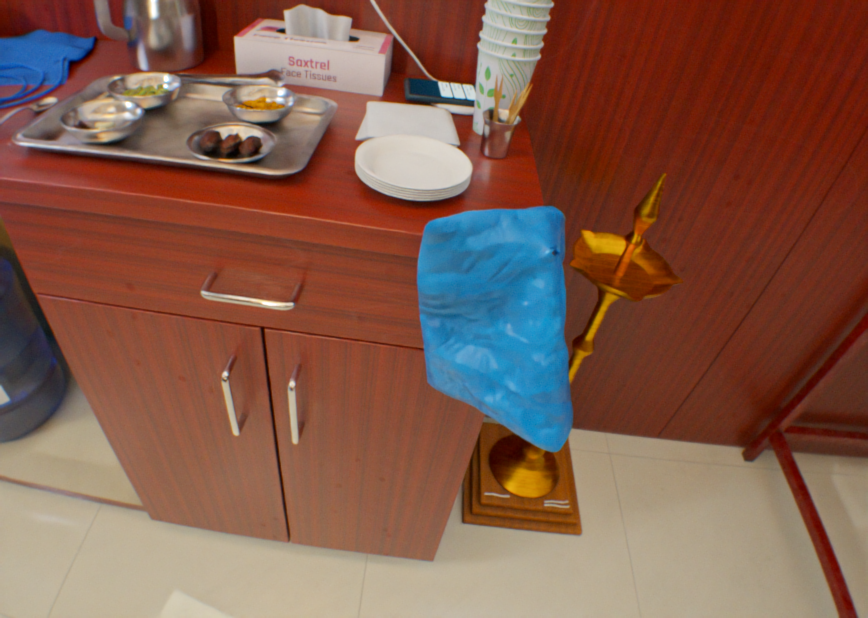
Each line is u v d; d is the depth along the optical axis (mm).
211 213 492
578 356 991
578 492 1306
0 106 588
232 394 711
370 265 544
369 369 656
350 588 1062
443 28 791
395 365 648
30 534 1026
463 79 843
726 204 958
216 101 663
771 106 827
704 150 891
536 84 840
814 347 1190
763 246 1013
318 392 694
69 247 554
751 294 1097
